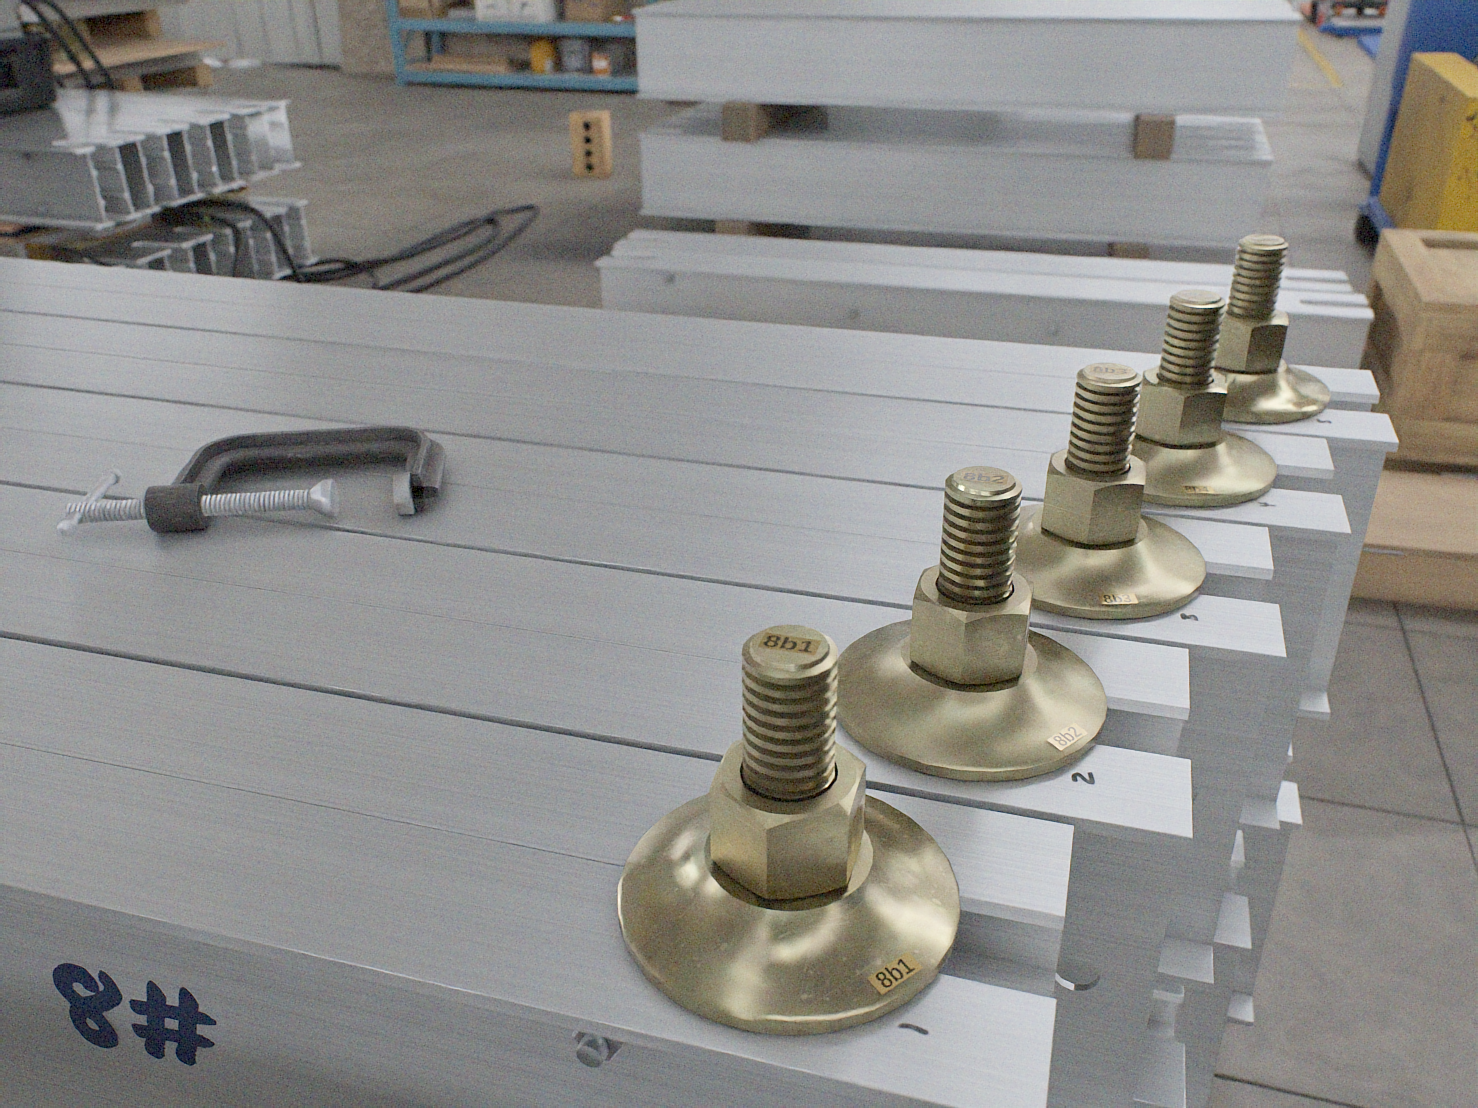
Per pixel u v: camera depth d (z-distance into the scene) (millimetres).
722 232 4015
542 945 498
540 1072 540
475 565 777
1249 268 971
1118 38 3530
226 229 3433
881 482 884
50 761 607
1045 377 1063
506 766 599
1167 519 824
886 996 463
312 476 897
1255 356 984
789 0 4106
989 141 3838
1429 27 4241
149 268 3258
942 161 3814
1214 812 772
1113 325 2706
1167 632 701
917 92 3745
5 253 3082
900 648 640
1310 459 907
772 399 1024
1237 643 690
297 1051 585
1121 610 709
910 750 593
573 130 5256
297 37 8504
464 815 568
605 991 477
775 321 2926
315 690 666
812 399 1023
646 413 999
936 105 3716
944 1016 465
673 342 1155
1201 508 838
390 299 1282
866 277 2823
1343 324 2574
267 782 591
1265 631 701
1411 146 3828
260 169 3603
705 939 481
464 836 555
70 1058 644
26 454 936
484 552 792
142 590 754
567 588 751
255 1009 579
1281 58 3441
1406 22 4374
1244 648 685
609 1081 530
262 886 529
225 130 3389
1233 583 798
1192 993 1052
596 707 641
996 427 967
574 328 1194
